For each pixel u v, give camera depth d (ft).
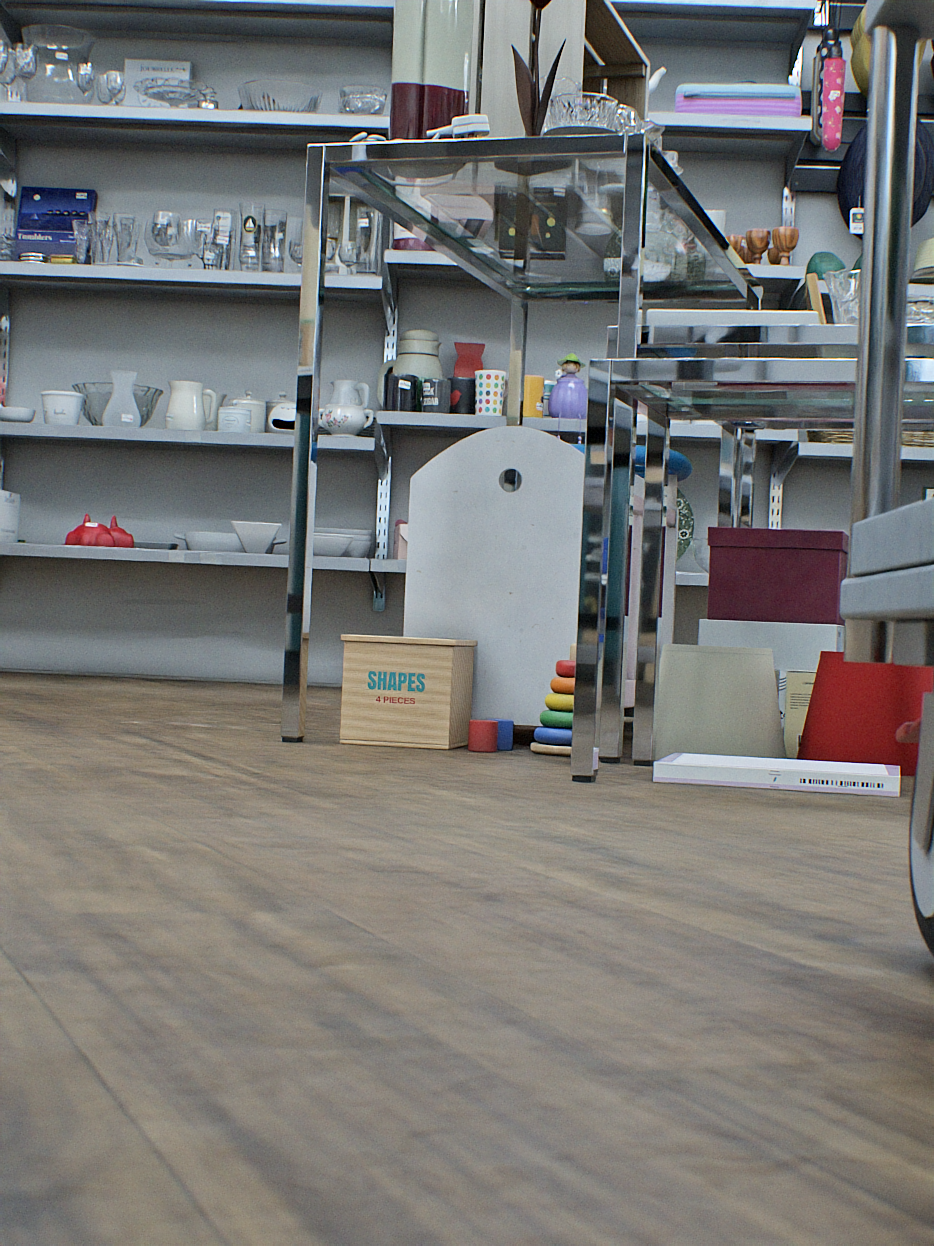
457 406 14.991
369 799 5.513
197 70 15.956
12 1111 1.884
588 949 3.025
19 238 15.726
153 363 15.952
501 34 8.799
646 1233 1.587
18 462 15.980
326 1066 2.138
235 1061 2.142
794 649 9.425
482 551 8.543
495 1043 2.298
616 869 4.098
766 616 9.503
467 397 14.975
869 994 2.740
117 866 3.776
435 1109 1.967
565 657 8.421
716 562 9.572
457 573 8.576
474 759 7.476
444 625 8.590
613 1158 1.812
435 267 15.197
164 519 15.943
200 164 15.950
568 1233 1.578
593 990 2.674
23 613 15.972
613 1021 2.463
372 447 14.706
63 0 15.193
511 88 8.780
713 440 15.218
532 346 15.863
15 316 15.988
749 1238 1.586
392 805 5.357
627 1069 2.191
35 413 15.978
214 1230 1.544
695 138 15.166
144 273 14.764
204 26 15.698
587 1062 2.218
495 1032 2.362
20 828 4.366
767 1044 2.363
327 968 2.752
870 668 7.742
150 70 15.745
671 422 14.992
